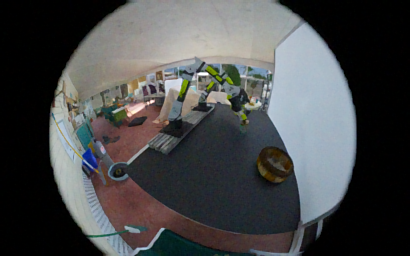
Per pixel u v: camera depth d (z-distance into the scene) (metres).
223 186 0.336
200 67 0.395
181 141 0.583
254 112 1.085
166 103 2.444
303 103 0.320
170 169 0.404
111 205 0.642
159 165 0.419
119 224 0.462
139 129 2.465
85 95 2.679
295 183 0.275
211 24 0.969
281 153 0.389
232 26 0.939
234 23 0.814
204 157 0.473
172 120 0.559
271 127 0.756
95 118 4.333
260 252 0.216
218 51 2.589
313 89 0.201
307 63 0.173
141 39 1.137
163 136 0.558
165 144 0.494
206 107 0.950
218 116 0.921
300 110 0.359
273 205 0.228
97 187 0.755
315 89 0.184
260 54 1.999
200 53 2.926
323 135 0.158
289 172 0.266
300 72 0.281
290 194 0.240
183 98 0.496
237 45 1.842
